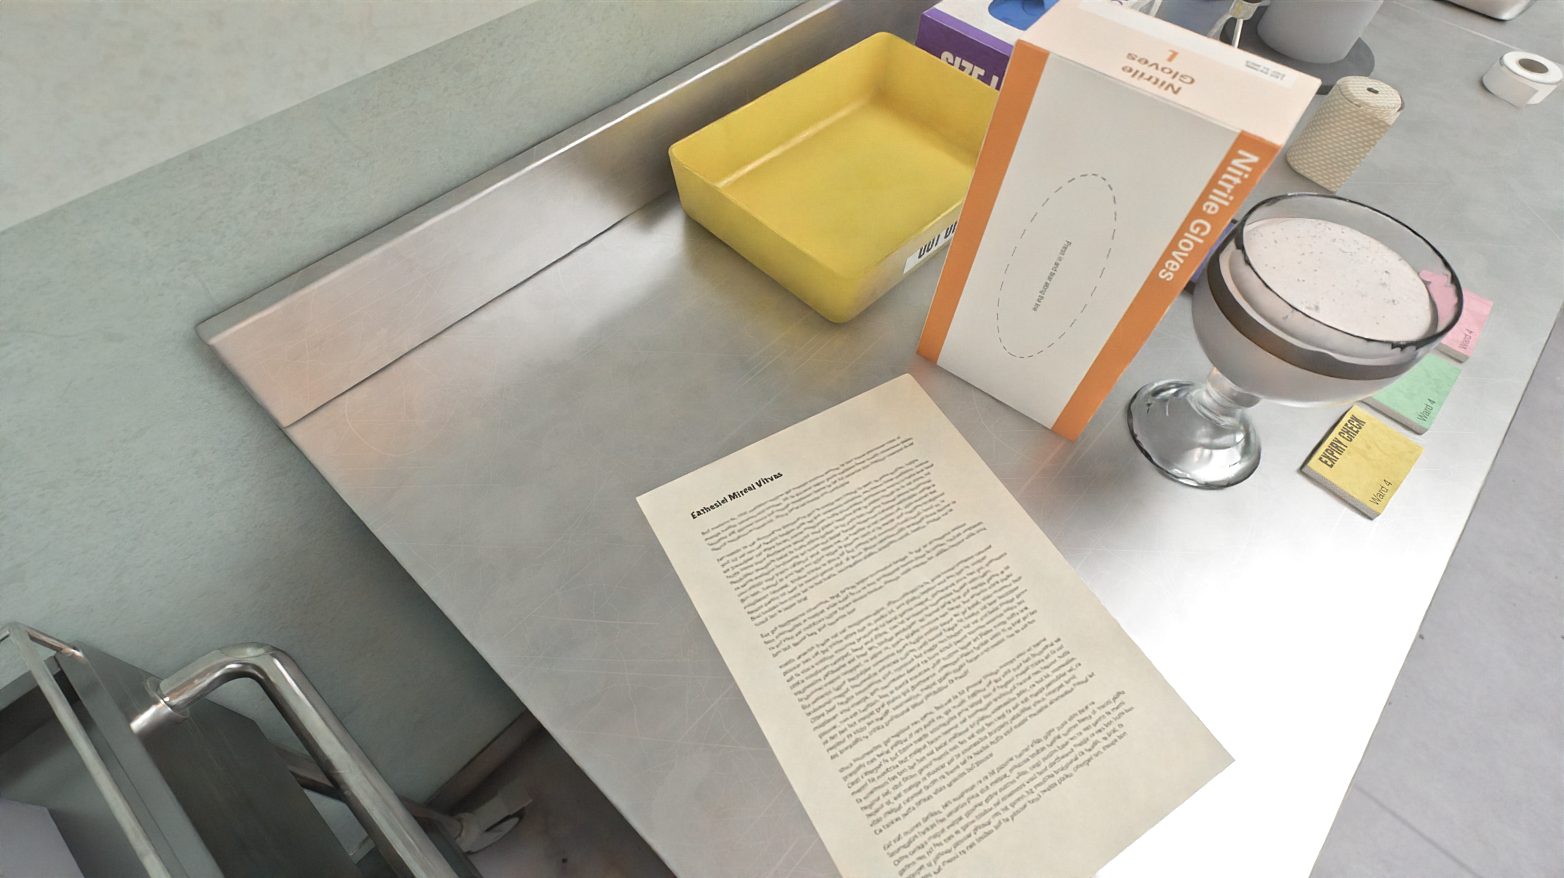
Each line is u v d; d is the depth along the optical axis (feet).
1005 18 2.446
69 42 1.068
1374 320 1.277
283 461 1.778
